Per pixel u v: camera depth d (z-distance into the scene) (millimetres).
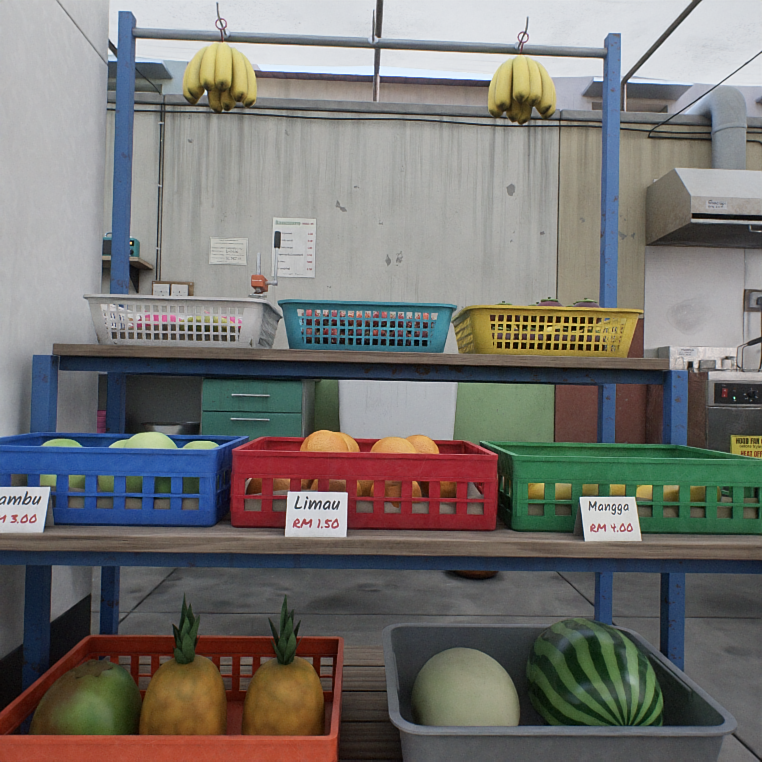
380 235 3317
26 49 1012
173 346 1010
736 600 2151
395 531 764
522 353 1077
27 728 987
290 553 718
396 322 1061
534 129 3358
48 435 980
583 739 788
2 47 945
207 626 1809
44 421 996
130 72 1306
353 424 2779
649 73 3341
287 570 2382
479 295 3332
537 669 940
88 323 1264
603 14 2773
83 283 1237
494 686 880
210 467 764
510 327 1186
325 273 3303
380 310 1056
